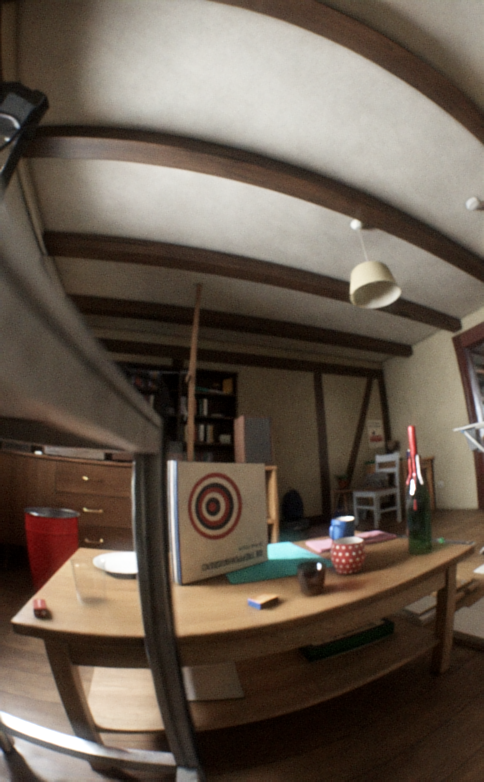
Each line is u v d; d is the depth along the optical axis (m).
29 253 0.086
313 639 0.468
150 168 1.466
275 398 3.942
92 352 0.165
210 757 0.278
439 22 0.594
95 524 1.393
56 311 0.115
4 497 1.191
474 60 0.733
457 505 3.162
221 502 0.747
